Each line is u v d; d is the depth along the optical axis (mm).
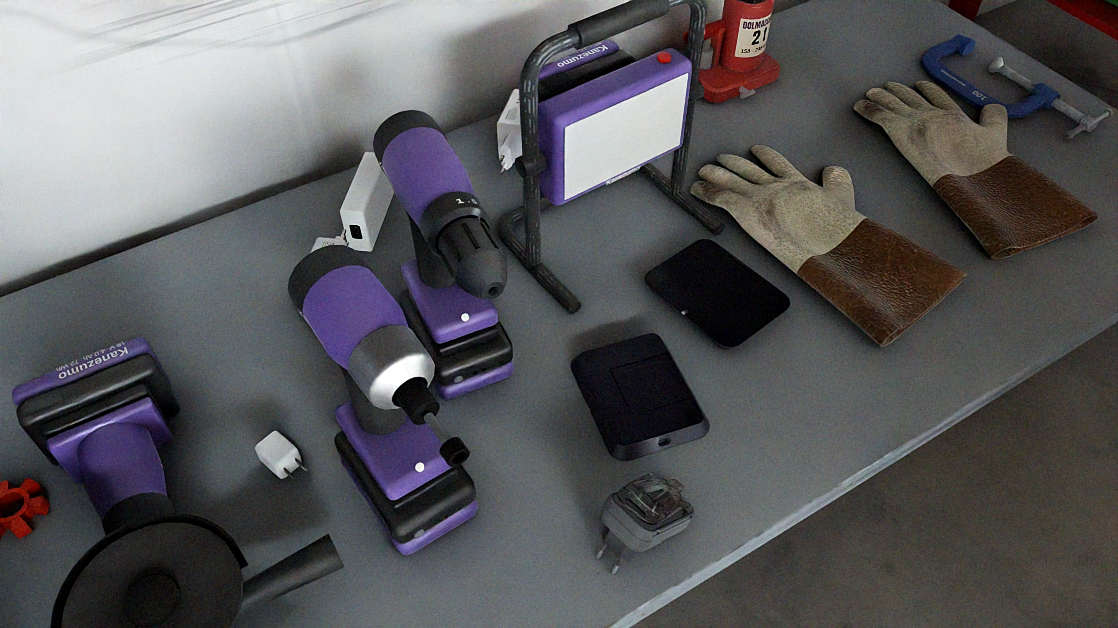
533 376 888
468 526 782
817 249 984
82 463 760
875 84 1206
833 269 951
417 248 819
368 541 772
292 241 1011
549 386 880
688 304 930
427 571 754
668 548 768
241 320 935
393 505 726
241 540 773
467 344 840
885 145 1122
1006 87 1202
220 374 889
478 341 844
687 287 945
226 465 821
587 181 903
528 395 873
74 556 763
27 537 774
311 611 732
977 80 1213
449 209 701
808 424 850
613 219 1034
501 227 1004
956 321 933
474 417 856
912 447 855
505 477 813
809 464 822
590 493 803
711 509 792
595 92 852
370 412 718
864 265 973
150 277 975
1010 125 1148
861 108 1150
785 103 1178
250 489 805
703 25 879
